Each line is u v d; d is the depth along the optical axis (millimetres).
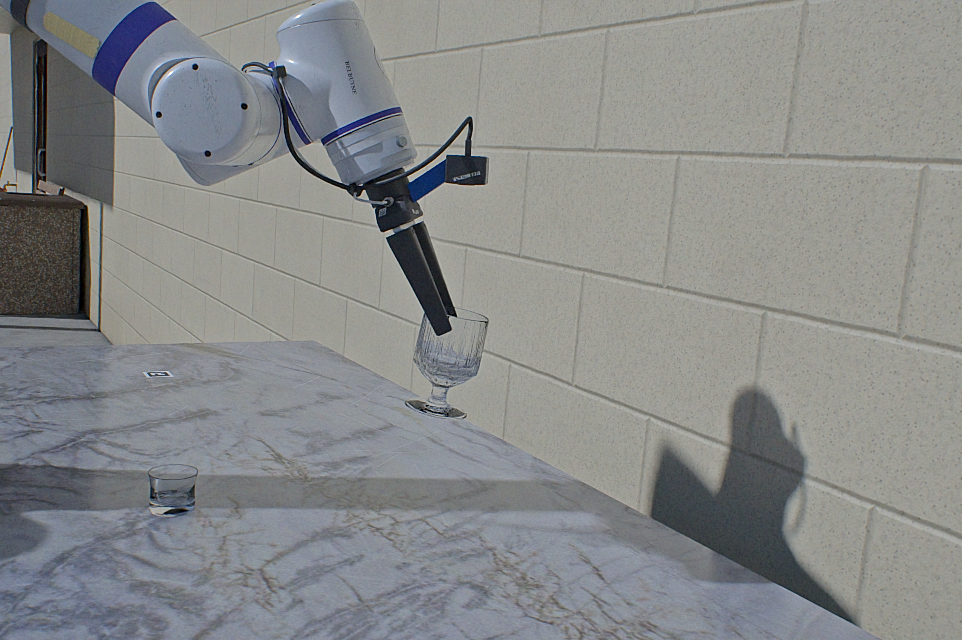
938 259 1041
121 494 1203
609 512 1287
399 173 1064
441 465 1432
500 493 1327
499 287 1831
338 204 2530
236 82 869
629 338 1496
